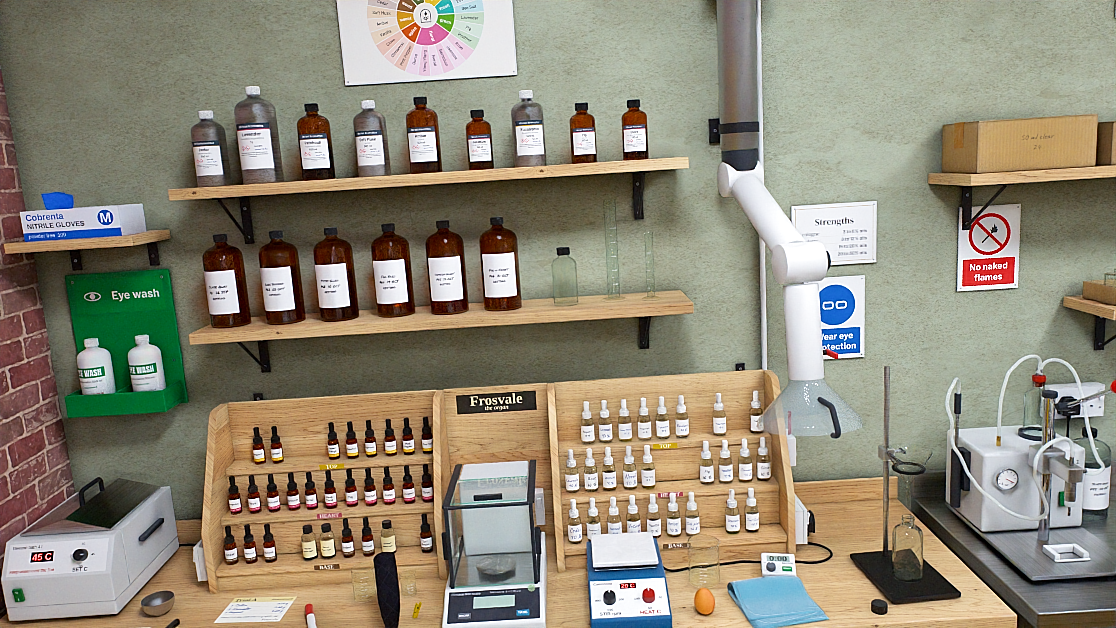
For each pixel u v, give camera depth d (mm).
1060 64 2073
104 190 2110
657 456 2045
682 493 1990
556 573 1946
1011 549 1887
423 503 2011
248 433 2089
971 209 2126
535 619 1682
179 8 2033
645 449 2001
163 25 2040
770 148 2104
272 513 2008
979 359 2206
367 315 2075
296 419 2084
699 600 1715
